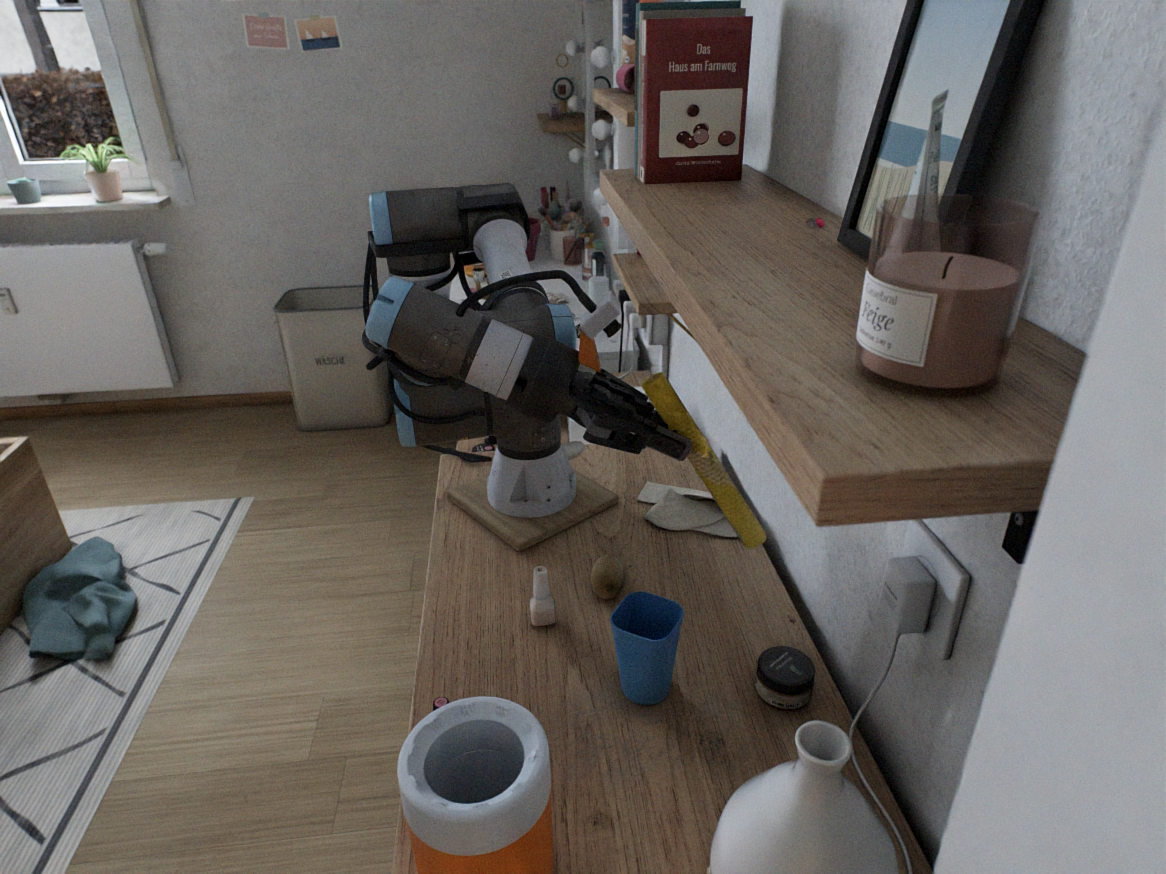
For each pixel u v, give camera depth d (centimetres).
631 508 112.0
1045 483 35.6
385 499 276.3
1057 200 47.5
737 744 75.5
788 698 77.7
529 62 296.0
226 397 343.8
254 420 333.8
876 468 34.6
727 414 124.5
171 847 161.4
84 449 313.9
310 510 271.1
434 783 58.0
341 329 304.1
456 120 302.7
